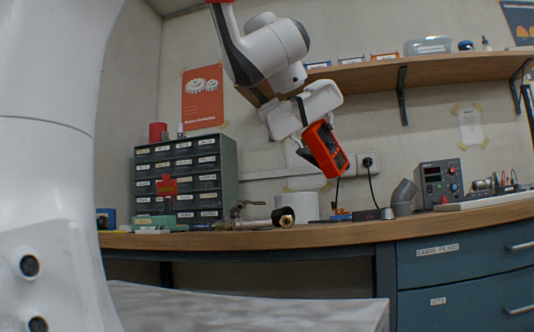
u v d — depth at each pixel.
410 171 1.190
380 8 1.316
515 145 1.065
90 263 0.158
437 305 0.551
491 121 1.111
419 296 0.566
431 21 1.239
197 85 1.510
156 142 1.243
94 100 0.208
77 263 0.149
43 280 0.133
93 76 0.202
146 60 1.487
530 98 0.890
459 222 0.538
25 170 0.145
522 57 0.888
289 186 1.315
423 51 1.057
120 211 1.219
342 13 1.364
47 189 0.155
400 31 1.276
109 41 1.221
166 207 0.902
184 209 1.167
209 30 1.548
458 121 1.156
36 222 0.137
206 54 1.529
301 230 0.625
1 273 0.115
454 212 0.545
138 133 1.393
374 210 0.739
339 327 0.218
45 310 0.130
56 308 0.135
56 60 0.167
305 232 0.622
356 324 0.219
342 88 1.227
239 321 0.254
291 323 0.240
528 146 1.044
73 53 0.178
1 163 0.135
